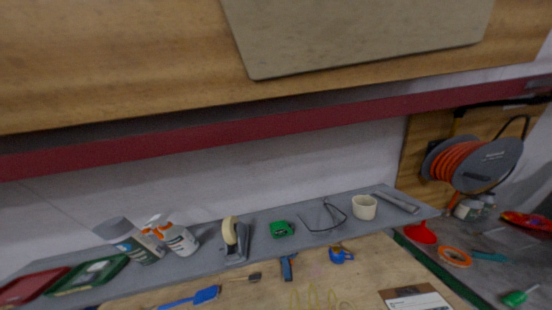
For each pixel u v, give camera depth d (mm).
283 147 560
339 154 624
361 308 564
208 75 249
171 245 446
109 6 194
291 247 461
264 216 628
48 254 592
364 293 607
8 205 476
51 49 203
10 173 274
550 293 527
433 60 307
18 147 409
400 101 352
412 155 670
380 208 571
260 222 595
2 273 594
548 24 316
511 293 530
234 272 774
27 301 409
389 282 631
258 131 323
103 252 563
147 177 517
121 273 462
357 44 260
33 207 494
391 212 542
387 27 256
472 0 261
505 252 676
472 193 924
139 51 220
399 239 902
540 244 686
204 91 259
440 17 264
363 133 596
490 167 549
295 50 247
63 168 287
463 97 380
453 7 260
